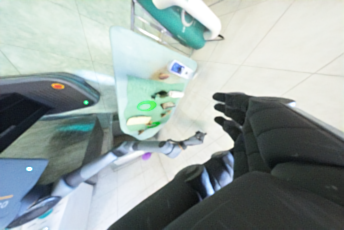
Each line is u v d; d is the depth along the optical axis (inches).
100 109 41.94
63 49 23.52
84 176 14.03
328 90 7.30
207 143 18.43
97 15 22.45
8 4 16.46
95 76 31.52
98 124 39.47
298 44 8.33
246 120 2.23
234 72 13.11
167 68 13.11
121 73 10.55
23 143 22.48
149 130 25.53
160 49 10.90
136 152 33.72
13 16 17.42
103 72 31.91
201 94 18.77
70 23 21.27
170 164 34.89
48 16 19.25
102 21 23.55
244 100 2.00
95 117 37.21
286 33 8.86
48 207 11.36
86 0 20.21
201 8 6.84
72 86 24.01
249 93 11.78
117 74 10.40
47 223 14.27
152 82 13.79
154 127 25.31
